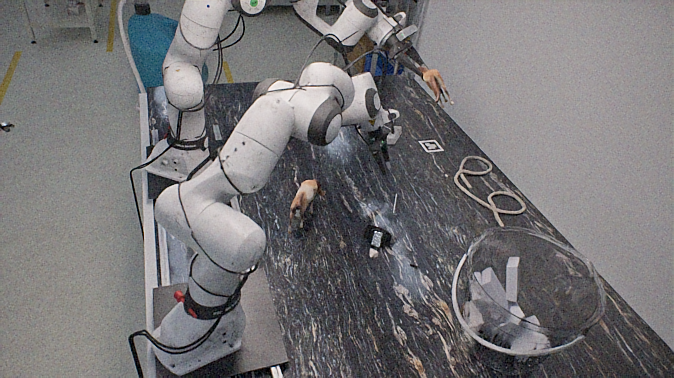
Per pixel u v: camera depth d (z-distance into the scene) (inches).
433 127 81.62
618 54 52.35
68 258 91.33
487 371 46.23
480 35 74.39
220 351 43.30
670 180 48.56
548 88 62.43
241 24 192.47
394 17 60.63
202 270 37.64
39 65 148.25
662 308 51.11
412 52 62.95
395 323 49.39
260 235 35.96
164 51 118.47
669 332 50.72
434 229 61.34
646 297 52.72
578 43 57.15
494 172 72.95
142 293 86.89
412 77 95.41
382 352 46.58
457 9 79.30
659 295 51.24
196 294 40.28
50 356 75.92
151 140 69.85
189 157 60.62
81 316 81.97
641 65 50.01
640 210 52.09
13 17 173.42
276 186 64.69
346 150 73.30
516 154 69.78
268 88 41.14
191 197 36.58
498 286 46.64
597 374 47.35
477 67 76.04
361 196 64.98
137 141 122.98
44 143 118.17
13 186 105.12
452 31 81.39
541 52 62.85
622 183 53.77
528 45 64.92
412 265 55.86
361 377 44.31
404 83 93.78
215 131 72.06
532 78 64.93
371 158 72.34
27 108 129.24
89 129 124.81
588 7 55.27
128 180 110.74
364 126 59.36
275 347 44.61
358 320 49.18
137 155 118.43
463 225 62.57
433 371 45.60
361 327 48.56
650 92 49.43
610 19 52.78
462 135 80.56
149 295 48.99
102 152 117.86
